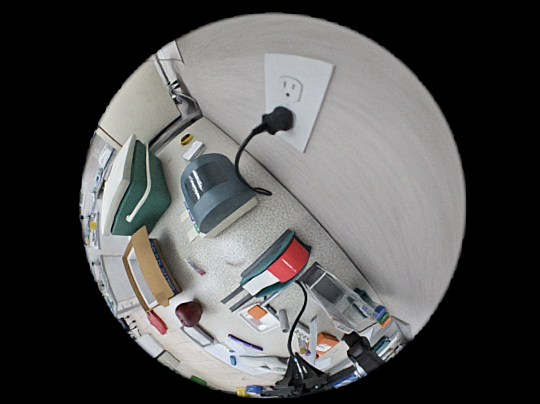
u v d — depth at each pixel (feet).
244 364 0.421
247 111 0.560
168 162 1.091
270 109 0.409
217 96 0.615
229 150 1.111
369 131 0.197
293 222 0.935
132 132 0.567
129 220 0.456
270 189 1.002
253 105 0.477
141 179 0.530
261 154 0.919
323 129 0.326
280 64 0.176
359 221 0.491
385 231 0.350
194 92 0.833
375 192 0.312
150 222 0.776
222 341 0.563
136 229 0.607
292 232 0.754
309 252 0.645
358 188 0.379
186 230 0.887
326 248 0.882
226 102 0.618
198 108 1.203
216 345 0.524
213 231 0.733
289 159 0.657
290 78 0.212
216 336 0.582
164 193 0.852
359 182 0.356
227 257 0.848
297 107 0.310
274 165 0.884
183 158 1.011
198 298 0.717
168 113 0.935
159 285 0.448
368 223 0.435
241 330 0.644
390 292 0.465
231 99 0.547
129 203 0.436
